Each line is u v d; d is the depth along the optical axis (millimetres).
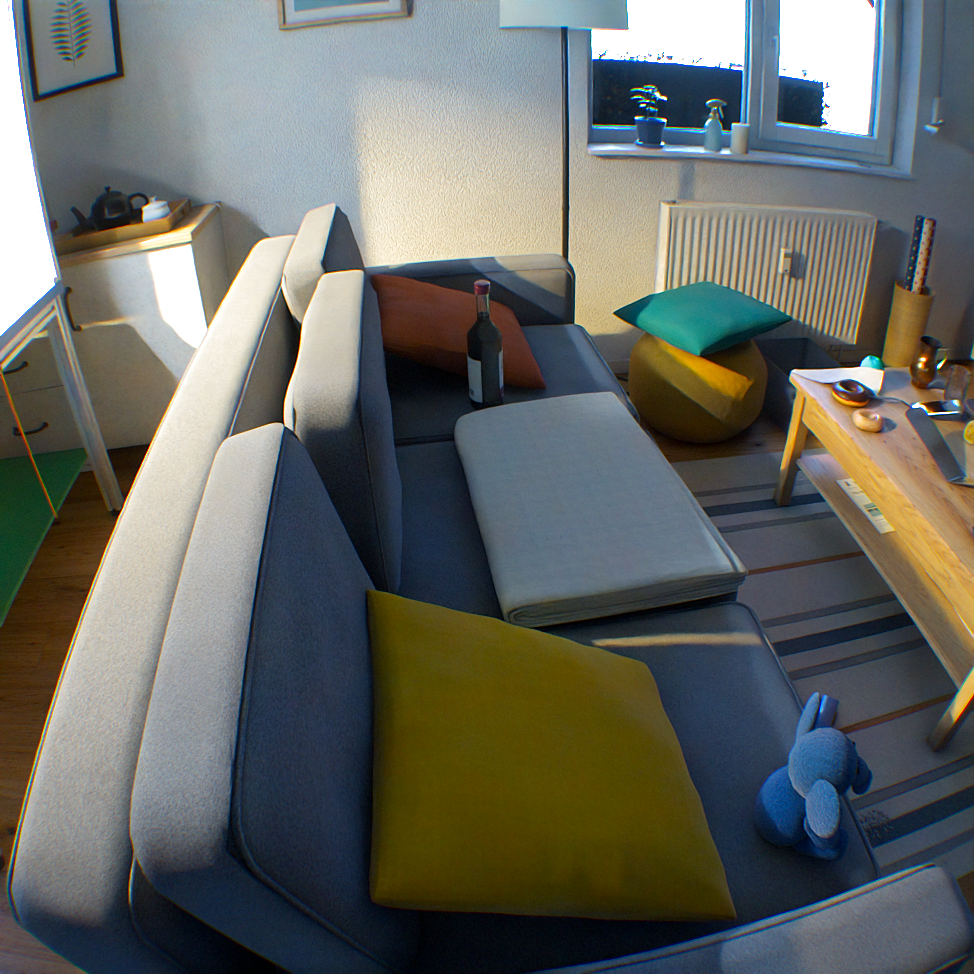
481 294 1448
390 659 747
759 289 2427
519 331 1782
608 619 1127
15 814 1188
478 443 1409
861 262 2393
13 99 1337
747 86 2216
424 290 1766
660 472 1318
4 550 1561
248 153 2046
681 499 1249
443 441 1573
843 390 1624
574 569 1105
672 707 941
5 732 1366
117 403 2050
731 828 767
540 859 583
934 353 1646
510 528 1199
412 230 2287
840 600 1655
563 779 654
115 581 703
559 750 683
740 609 1097
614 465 1342
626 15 1660
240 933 448
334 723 601
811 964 482
